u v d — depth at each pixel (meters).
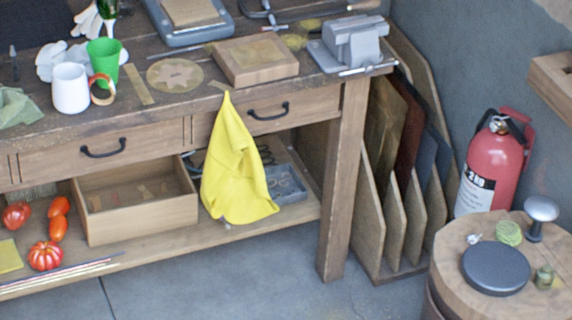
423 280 3.252
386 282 3.226
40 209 3.066
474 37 2.918
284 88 2.580
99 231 2.931
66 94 2.380
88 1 2.792
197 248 2.996
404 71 3.165
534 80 2.491
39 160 2.481
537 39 2.635
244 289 3.187
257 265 3.265
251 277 3.226
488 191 2.752
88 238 2.936
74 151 2.505
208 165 2.626
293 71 2.572
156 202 2.940
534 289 2.435
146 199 3.107
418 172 3.181
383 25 2.548
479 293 2.417
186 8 2.713
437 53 3.137
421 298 3.195
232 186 2.673
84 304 3.112
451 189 3.199
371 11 3.344
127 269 3.226
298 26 2.751
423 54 3.222
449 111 3.147
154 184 3.159
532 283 2.449
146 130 2.552
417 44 3.244
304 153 3.537
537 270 2.429
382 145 3.073
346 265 3.284
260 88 2.549
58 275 2.867
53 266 2.864
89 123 2.411
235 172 2.649
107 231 2.942
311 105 2.718
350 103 2.761
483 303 2.395
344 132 2.822
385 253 3.256
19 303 3.102
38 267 2.854
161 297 3.147
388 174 3.068
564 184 2.665
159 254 2.953
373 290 3.210
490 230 2.577
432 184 3.158
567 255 2.524
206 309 3.120
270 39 2.627
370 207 3.108
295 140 3.581
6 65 2.560
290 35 2.715
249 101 2.562
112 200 3.098
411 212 3.176
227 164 2.607
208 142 2.664
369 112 3.113
